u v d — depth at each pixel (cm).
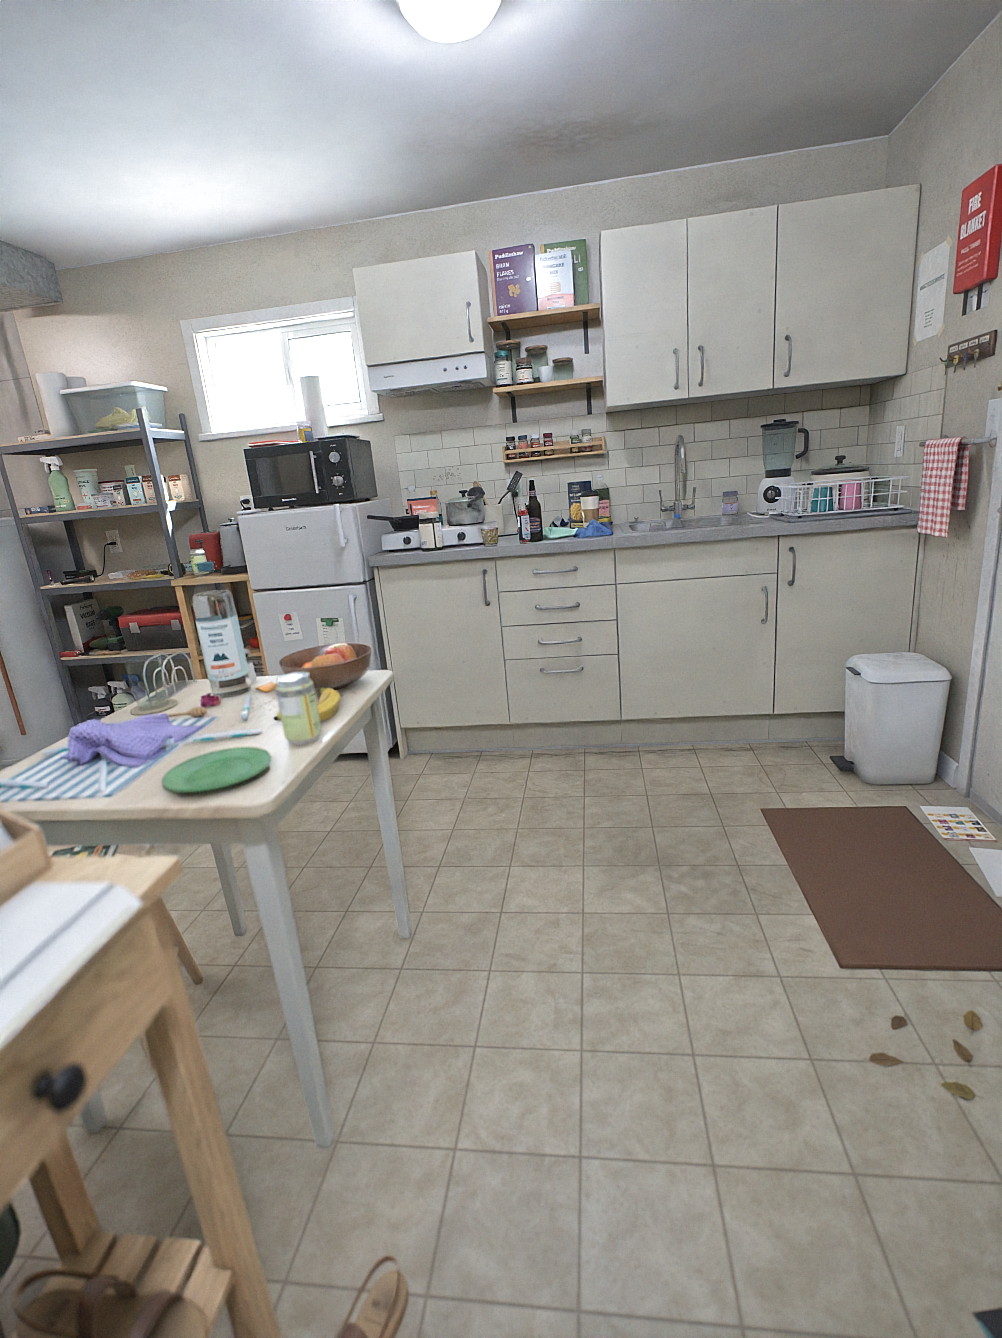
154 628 328.0
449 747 299.9
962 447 207.1
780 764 258.8
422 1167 119.4
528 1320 96.4
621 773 264.0
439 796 259.3
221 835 107.4
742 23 180.9
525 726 292.0
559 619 269.3
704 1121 122.8
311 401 287.8
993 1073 126.7
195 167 230.1
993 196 187.8
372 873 211.9
